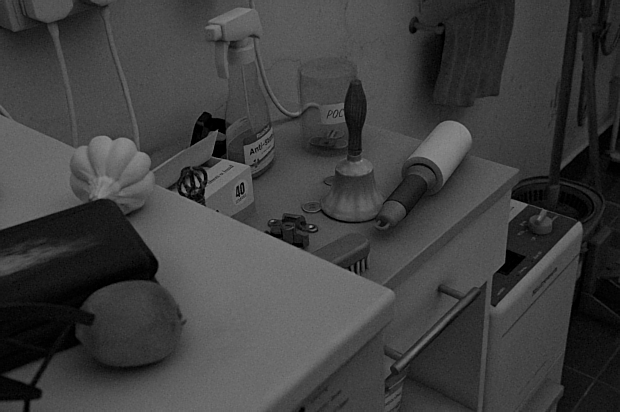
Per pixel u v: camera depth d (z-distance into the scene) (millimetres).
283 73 1250
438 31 1461
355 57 1387
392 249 833
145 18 1007
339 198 888
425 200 916
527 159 2157
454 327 1151
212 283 485
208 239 529
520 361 1300
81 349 439
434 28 1465
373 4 1380
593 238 1831
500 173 960
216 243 524
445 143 929
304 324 445
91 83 974
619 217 2276
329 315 451
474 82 1603
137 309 404
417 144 1042
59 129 959
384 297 463
